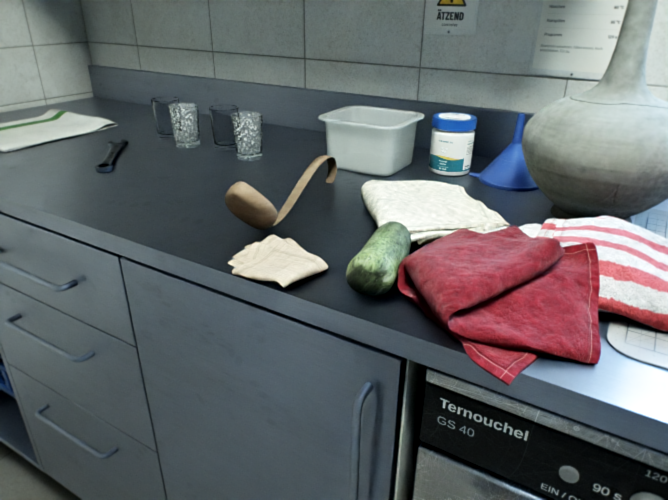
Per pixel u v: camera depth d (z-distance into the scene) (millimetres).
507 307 518
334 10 1176
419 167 1036
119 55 1599
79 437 1089
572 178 697
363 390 567
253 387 697
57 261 850
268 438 724
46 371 1048
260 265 634
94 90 1696
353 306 571
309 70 1269
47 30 1535
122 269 756
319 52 1236
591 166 671
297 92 1289
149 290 740
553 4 947
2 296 1021
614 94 698
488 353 488
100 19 1583
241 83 1370
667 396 446
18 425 1419
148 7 1464
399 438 611
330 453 664
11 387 1274
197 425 813
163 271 714
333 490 690
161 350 785
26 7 1471
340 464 662
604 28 920
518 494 547
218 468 830
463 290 504
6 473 1441
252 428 736
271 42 1295
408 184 830
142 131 1288
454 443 573
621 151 652
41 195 876
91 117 1335
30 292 948
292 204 809
